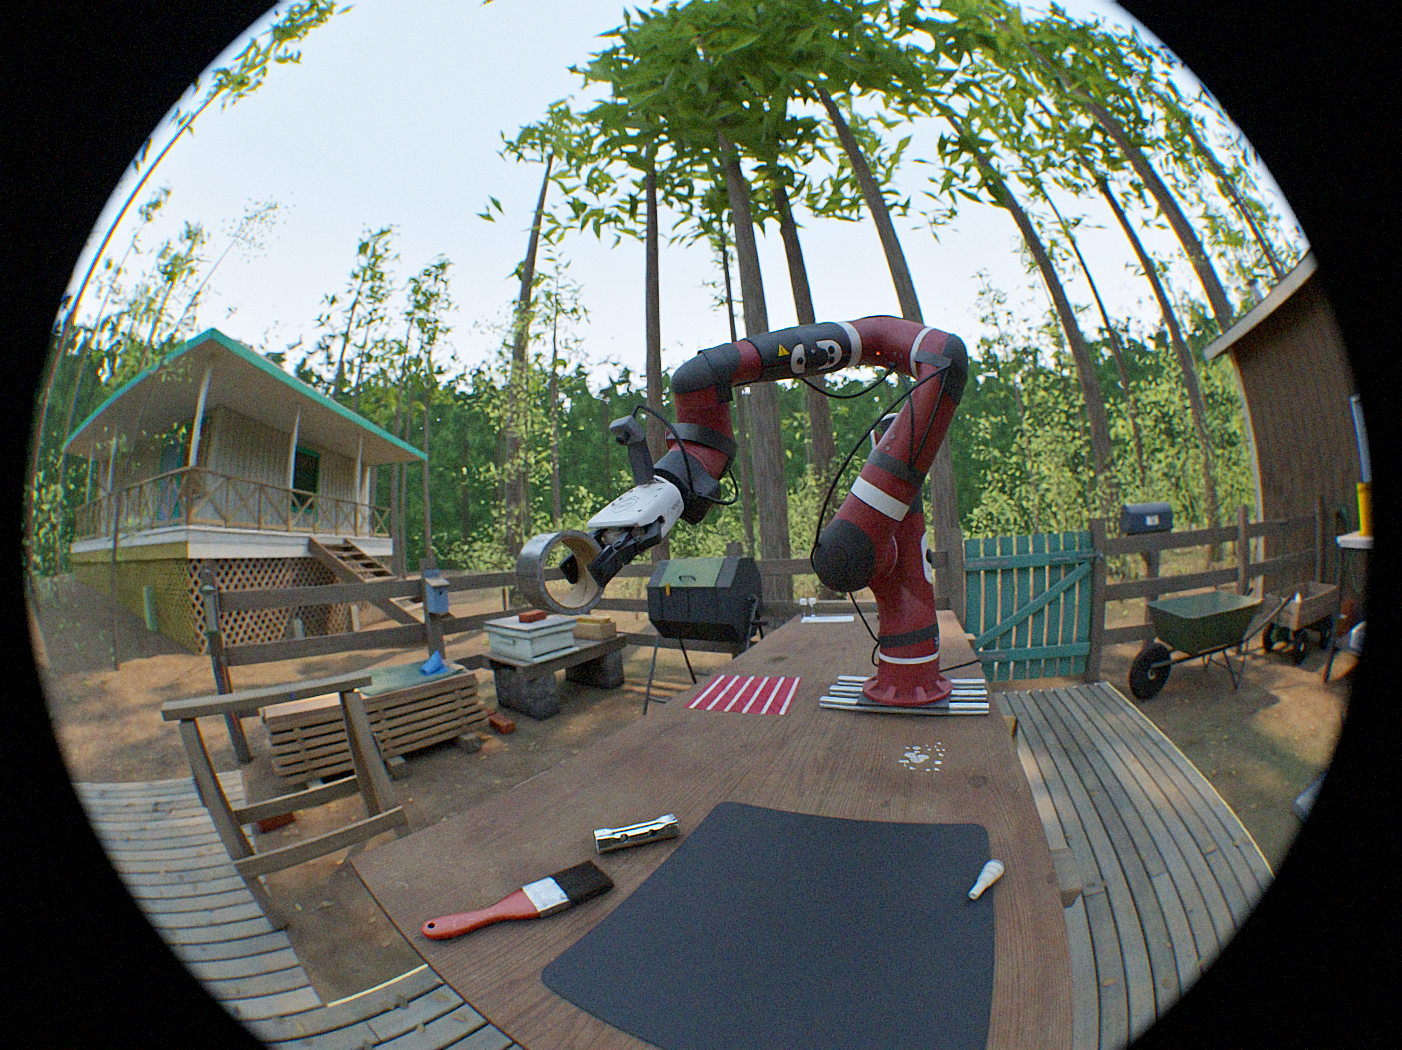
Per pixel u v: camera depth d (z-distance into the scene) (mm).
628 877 363
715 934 270
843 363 653
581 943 251
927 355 579
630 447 556
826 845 396
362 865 277
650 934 271
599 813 498
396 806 990
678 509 547
